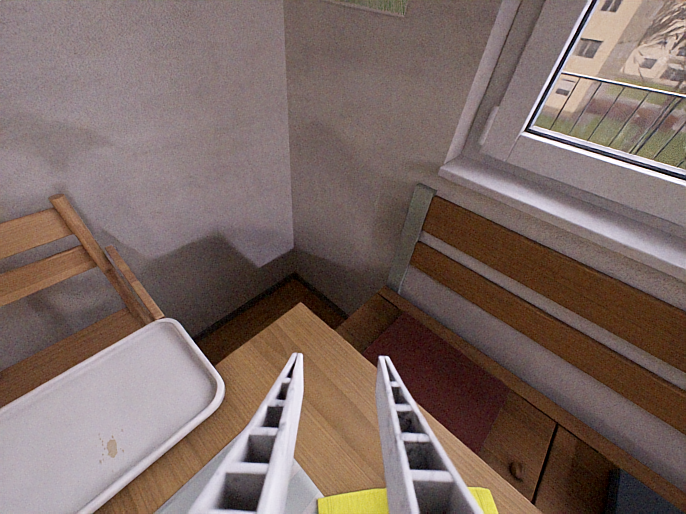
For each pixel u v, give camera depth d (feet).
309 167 3.748
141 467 1.337
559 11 1.770
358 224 3.620
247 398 1.670
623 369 2.186
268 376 1.771
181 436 1.451
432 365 2.799
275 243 4.687
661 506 2.129
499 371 2.929
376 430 1.601
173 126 2.679
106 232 2.736
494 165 2.502
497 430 2.526
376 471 1.465
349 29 2.481
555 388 2.782
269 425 0.298
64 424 1.468
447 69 2.112
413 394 2.583
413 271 3.349
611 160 1.961
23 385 2.125
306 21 2.736
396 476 0.244
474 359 3.005
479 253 2.554
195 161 3.006
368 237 3.608
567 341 2.384
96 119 2.253
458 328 3.290
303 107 3.304
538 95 2.029
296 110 3.407
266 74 3.074
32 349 2.801
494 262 2.496
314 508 1.340
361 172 3.170
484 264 2.669
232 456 0.234
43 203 2.285
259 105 3.203
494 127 2.308
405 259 3.214
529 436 2.510
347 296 4.650
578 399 2.668
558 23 1.797
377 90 2.573
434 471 0.227
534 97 2.048
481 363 2.979
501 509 1.393
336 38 2.606
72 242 2.573
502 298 2.611
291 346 1.928
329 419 1.623
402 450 0.243
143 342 1.818
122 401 1.565
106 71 2.152
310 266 5.029
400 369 2.744
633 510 2.099
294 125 3.558
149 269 3.271
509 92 2.133
